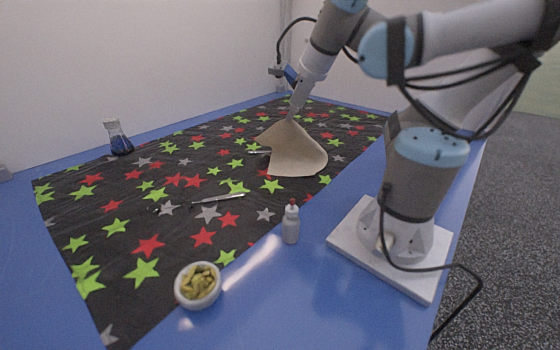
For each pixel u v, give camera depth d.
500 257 1.415
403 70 0.277
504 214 1.719
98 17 0.658
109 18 0.677
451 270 1.344
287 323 0.332
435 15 0.268
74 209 0.527
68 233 0.468
